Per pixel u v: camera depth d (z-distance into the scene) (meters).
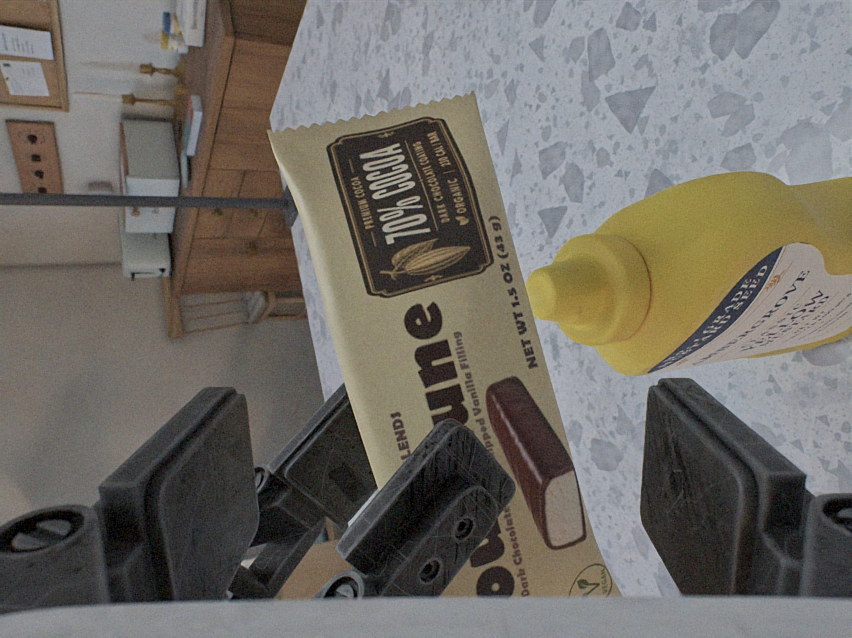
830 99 0.299
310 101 0.959
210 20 1.462
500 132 0.534
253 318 3.093
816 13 0.301
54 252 2.844
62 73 1.857
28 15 1.655
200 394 0.110
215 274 2.482
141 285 3.097
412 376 0.162
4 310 2.791
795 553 0.074
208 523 0.097
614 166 0.423
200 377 3.061
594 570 0.167
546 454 0.164
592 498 0.469
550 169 0.481
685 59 0.368
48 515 0.078
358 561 0.133
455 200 0.170
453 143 0.177
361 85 0.784
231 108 1.576
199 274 2.447
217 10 1.385
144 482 0.081
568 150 0.462
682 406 0.102
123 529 0.080
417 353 0.163
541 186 0.492
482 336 0.165
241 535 0.112
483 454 0.147
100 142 2.212
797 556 0.073
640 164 0.403
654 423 0.111
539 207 0.496
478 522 0.142
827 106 0.300
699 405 0.099
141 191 2.100
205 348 3.123
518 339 0.168
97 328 2.934
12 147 2.107
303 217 0.170
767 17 0.322
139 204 0.952
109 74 1.926
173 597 0.084
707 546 0.089
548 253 0.491
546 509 0.161
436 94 0.624
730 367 0.357
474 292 0.166
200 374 3.066
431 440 0.141
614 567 0.454
